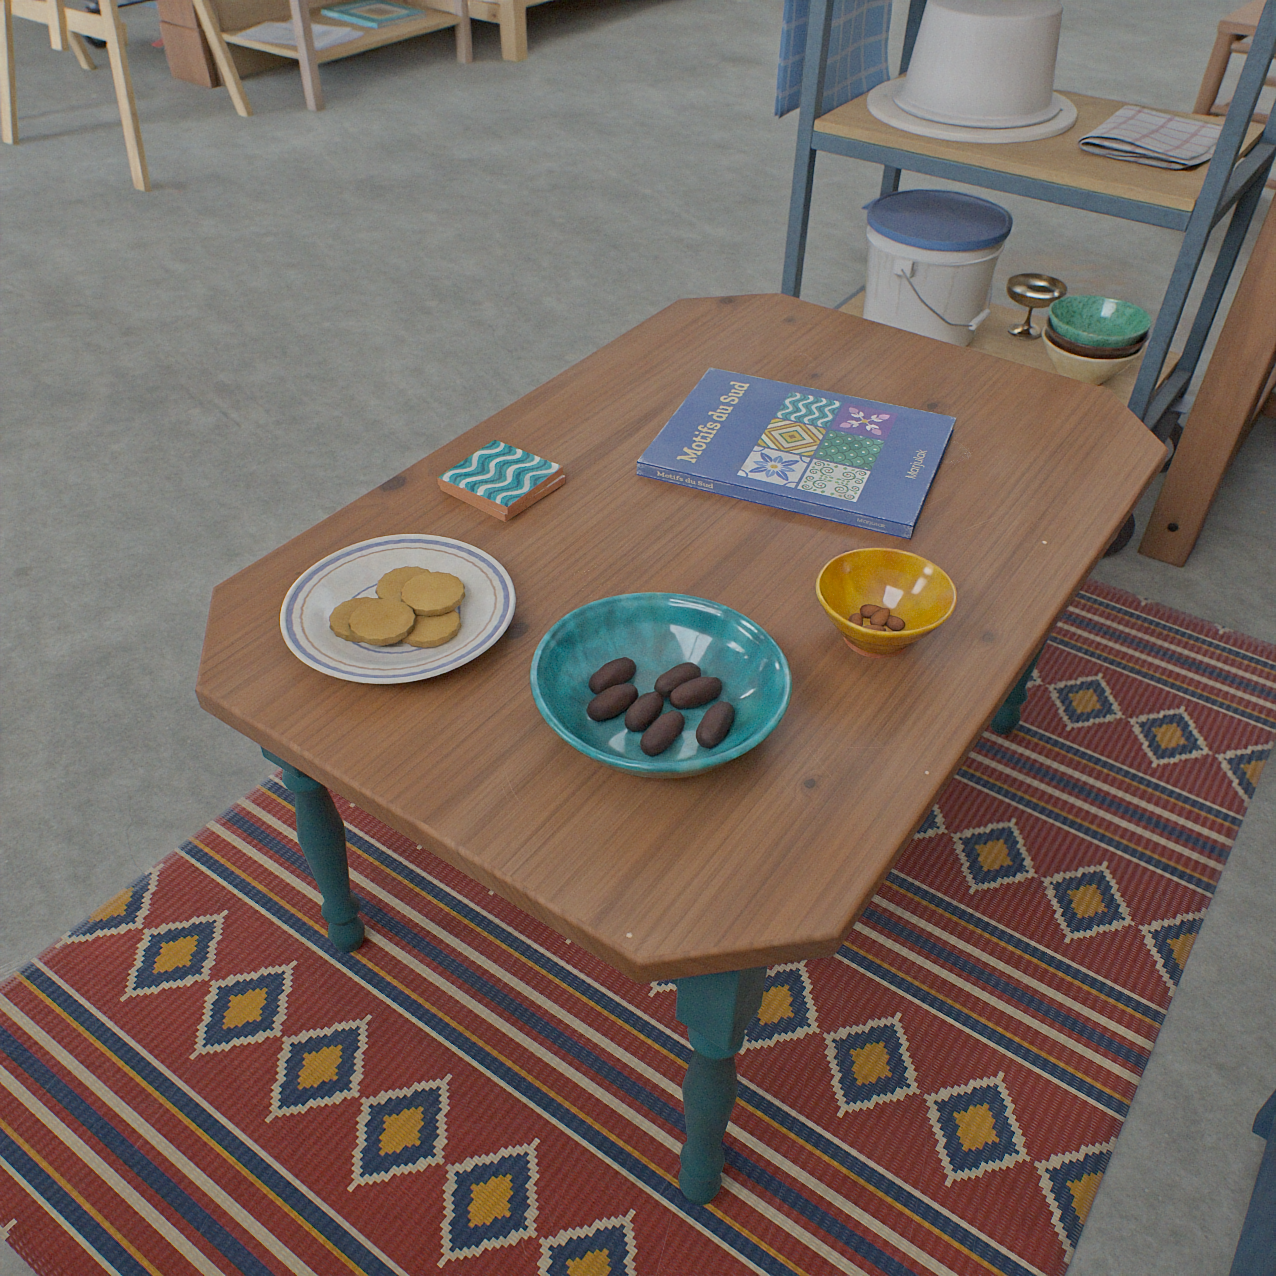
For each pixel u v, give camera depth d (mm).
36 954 1224
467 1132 1079
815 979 1208
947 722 863
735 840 774
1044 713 1516
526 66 3808
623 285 2525
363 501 1075
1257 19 2560
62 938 1235
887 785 814
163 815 1369
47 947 1226
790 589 983
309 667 899
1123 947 1244
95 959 1216
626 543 1030
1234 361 1562
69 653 1585
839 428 1157
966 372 1283
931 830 1363
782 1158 1065
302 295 2461
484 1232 1012
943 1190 1046
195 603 1671
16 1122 1083
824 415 1176
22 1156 1059
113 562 1742
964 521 1063
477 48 3964
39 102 3420
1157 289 2540
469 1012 1173
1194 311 2457
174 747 1453
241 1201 1030
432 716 860
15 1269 991
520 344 2306
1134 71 3838
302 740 840
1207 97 2645
